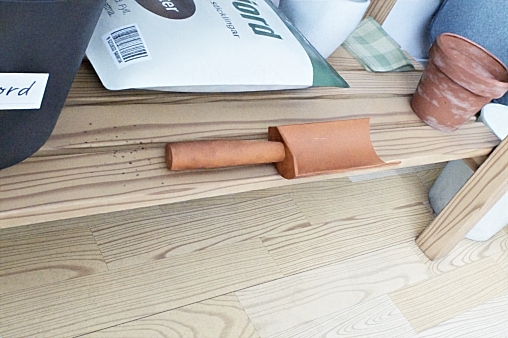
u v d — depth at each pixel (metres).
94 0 0.343
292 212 0.826
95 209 0.426
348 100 0.704
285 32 0.616
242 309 0.660
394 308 0.765
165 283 0.643
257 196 0.820
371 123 0.684
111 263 0.633
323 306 0.715
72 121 0.472
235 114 0.579
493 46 1.040
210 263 0.692
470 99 0.699
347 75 0.756
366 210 0.904
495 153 0.773
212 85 0.533
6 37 0.309
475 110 0.720
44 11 0.311
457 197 0.825
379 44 0.847
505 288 0.901
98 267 0.623
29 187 0.404
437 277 0.852
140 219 0.698
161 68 0.494
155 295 0.626
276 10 0.659
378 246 0.849
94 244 0.643
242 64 0.547
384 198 0.949
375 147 0.645
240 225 0.762
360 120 0.584
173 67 0.501
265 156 0.505
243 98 0.614
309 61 0.608
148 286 0.631
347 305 0.733
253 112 0.595
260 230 0.770
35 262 0.596
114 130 0.485
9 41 0.312
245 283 0.691
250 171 0.520
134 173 0.457
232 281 0.685
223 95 0.596
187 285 0.653
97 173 0.441
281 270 0.731
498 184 0.774
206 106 0.568
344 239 0.829
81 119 0.479
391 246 0.862
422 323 0.766
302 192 0.870
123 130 0.490
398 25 1.172
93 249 0.637
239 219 0.769
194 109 0.556
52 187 0.412
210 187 0.485
